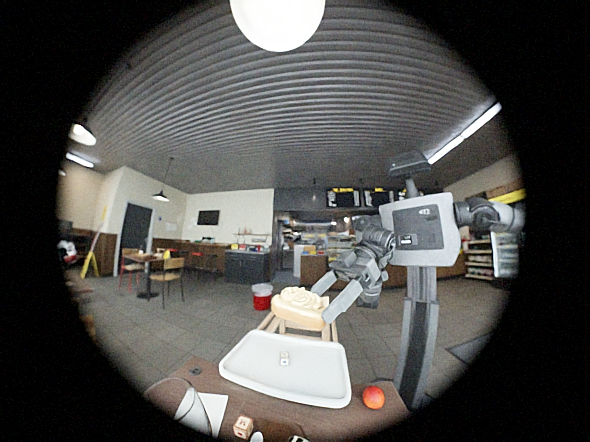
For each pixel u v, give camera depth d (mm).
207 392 215
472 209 282
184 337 1084
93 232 2146
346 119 1634
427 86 957
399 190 3557
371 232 328
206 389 223
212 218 4202
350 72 1028
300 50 872
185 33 615
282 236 5459
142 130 1545
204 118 1583
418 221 409
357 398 212
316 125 1787
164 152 2181
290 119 1702
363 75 1034
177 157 2398
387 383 237
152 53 669
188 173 3115
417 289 489
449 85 840
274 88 1257
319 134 1975
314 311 214
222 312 1786
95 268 1697
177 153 2286
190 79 1030
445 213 349
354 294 218
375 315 1699
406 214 446
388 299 2182
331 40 774
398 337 1126
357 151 2297
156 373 569
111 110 1041
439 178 2830
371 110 1450
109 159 2009
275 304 228
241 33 716
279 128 1864
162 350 814
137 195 2783
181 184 3747
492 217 234
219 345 1091
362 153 2333
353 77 1084
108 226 2050
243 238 3992
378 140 1948
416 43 613
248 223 4075
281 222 5520
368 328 1409
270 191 4206
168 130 1675
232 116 1609
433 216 373
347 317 1744
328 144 2176
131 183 2597
